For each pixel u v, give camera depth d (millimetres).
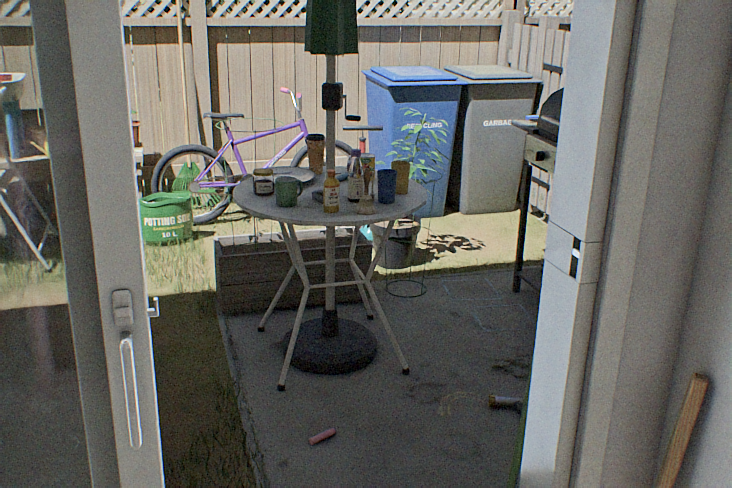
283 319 3450
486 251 4329
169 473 2351
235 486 2344
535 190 4917
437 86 4528
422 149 4669
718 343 1403
